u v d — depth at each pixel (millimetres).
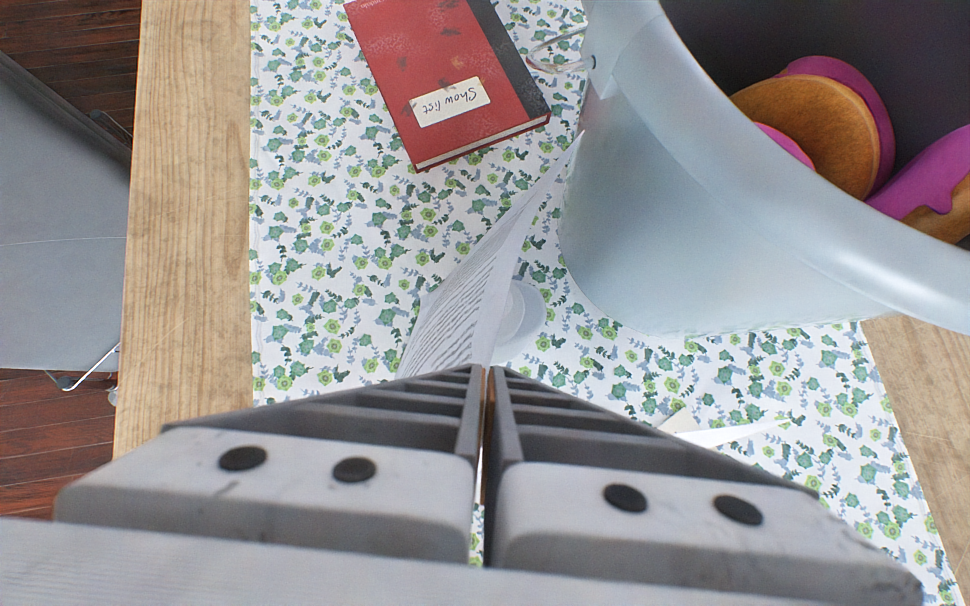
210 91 431
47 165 589
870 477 344
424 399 71
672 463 60
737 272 176
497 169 411
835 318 189
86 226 684
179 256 387
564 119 426
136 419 351
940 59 249
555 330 372
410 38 425
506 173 410
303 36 448
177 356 364
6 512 1010
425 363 190
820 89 210
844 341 372
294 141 417
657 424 353
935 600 323
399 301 377
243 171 409
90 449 1047
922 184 186
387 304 376
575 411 73
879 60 274
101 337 862
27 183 581
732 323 241
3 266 628
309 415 60
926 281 103
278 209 398
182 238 391
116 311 848
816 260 112
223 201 401
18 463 1037
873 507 338
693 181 151
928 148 212
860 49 278
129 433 348
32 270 665
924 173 187
